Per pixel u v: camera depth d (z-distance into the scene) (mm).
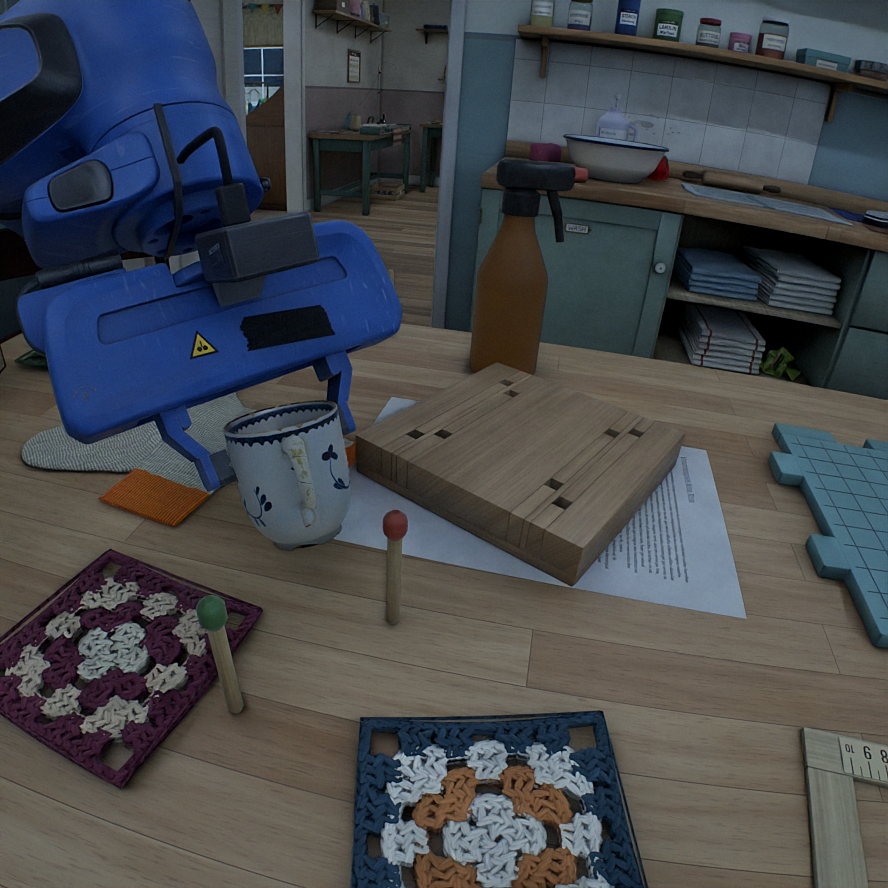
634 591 377
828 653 335
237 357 311
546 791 257
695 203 1581
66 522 396
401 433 459
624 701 306
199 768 258
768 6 1762
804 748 277
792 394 657
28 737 259
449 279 2526
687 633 348
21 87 252
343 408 351
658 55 1922
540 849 234
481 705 301
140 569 358
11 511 400
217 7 1996
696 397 629
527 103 2102
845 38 1751
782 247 2158
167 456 459
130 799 241
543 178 541
